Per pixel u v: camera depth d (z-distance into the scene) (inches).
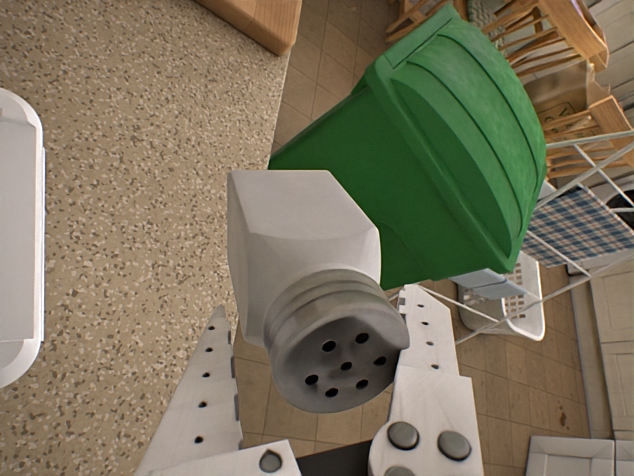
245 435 50.02
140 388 11.13
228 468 3.26
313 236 5.39
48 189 11.00
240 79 16.05
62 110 11.74
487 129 36.04
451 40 39.69
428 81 34.00
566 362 106.37
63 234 10.95
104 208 11.75
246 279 5.46
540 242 59.68
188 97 14.40
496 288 63.96
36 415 9.64
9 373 7.34
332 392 5.32
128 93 13.08
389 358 4.85
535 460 83.38
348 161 38.89
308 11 78.55
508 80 42.55
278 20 16.95
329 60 78.63
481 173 33.79
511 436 83.37
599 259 115.22
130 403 10.89
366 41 88.01
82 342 10.58
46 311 10.28
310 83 73.63
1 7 11.45
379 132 35.53
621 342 103.98
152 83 13.69
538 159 43.35
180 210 13.14
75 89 12.11
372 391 5.04
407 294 5.95
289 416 54.27
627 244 57.59
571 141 49.59
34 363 9.87
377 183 38.73
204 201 13.74
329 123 37.57
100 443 10.26
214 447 3.69
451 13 43.42
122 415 10.71
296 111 69.65
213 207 13.89
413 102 33.10
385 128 35.03
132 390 11.00
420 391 3.82
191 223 13.26
